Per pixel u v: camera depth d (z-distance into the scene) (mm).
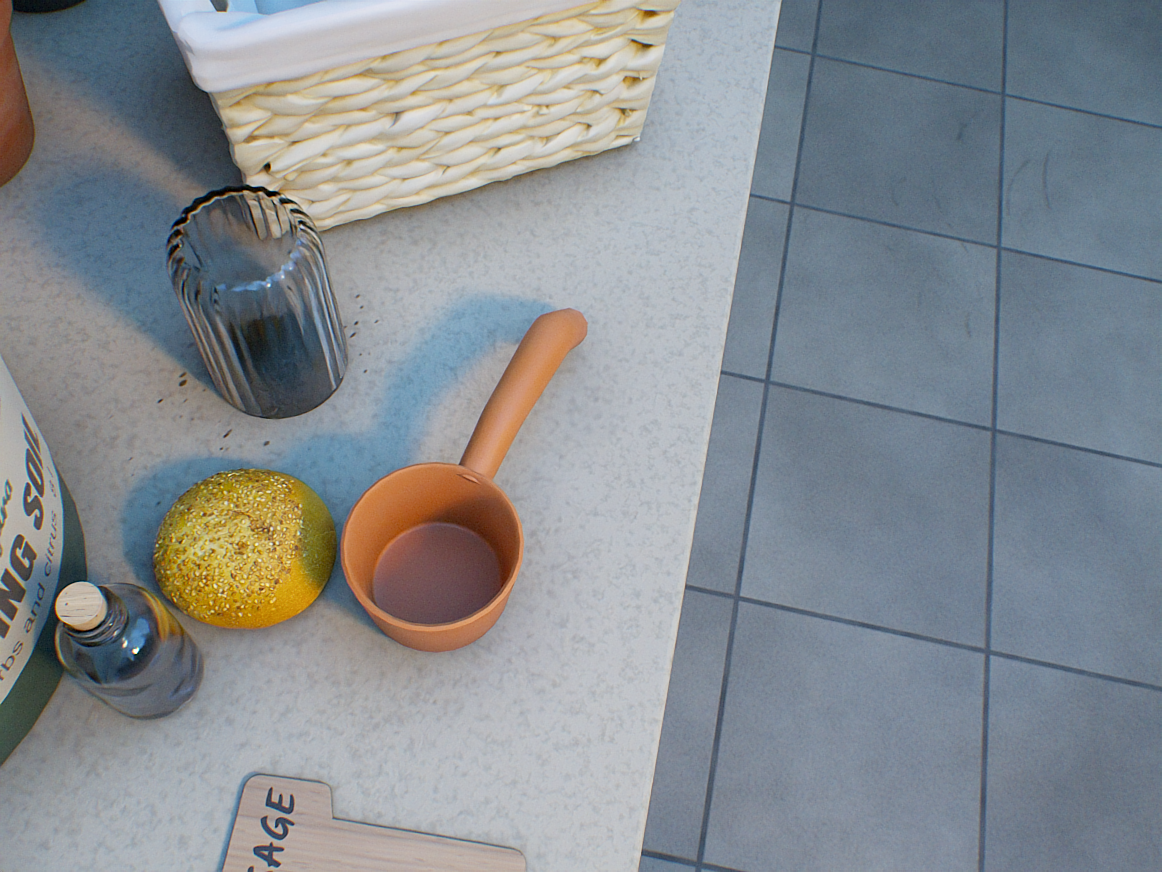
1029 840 1305
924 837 1296
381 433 522
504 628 485
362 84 490
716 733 1330
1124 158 1815
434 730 462
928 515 1488
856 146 1776
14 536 373
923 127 1808
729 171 613
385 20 456
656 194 602
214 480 473
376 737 459
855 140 1782
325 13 446
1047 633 1426
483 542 497
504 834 446
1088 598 1453
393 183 556
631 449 530
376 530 474
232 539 454
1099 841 1312
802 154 1758
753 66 651
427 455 519
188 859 432
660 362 553
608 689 476
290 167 515
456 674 474
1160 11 1986
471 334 551
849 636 1400
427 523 498
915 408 1562
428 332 549
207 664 466
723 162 616
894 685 1377
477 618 432
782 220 1694
